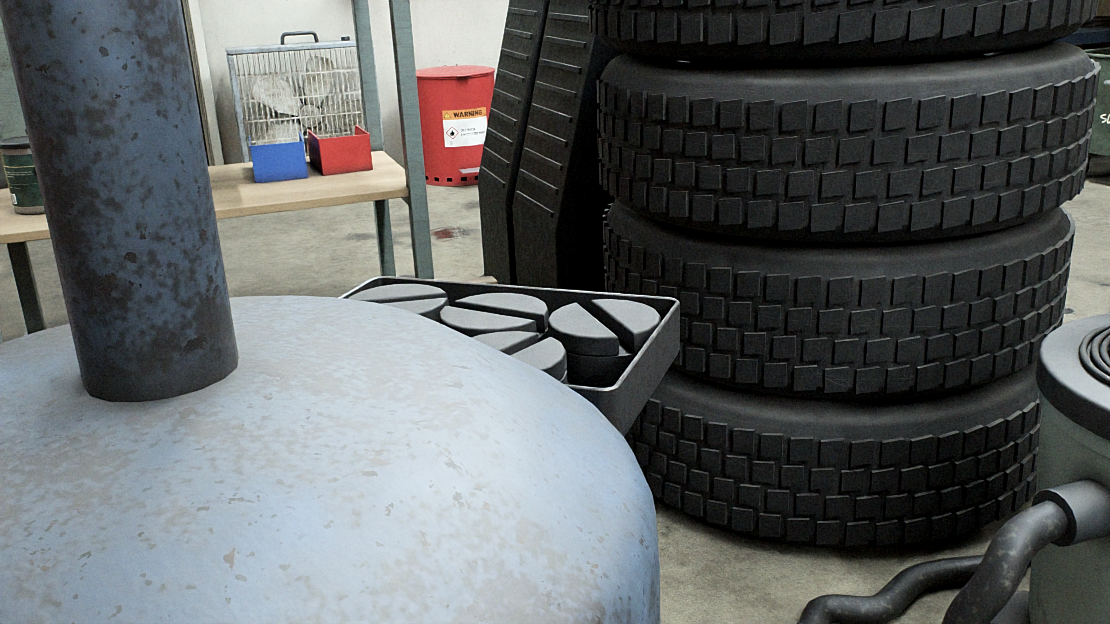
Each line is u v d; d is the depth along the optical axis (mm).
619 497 381
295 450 334
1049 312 1331
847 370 1258
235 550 290
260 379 378
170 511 303
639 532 372
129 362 357
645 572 362
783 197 1196
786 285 1242
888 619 1213
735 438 1331
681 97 1227
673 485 1429
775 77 1182
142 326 354
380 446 339
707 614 1254
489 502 336
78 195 338
